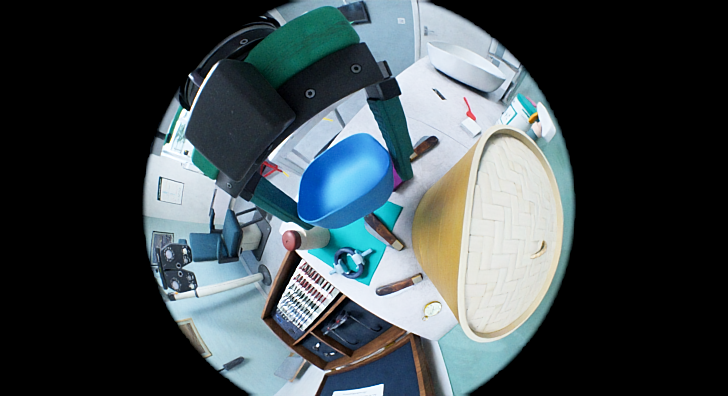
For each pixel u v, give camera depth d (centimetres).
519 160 5.4
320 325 35.2
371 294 24.8
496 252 5.8
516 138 5.6
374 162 14.4
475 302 5.7
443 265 8.6
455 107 24.8
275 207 9.1
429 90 27.6
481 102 21.8
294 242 18.7
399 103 5.2
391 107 5.3
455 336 14.3
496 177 6.5
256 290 134.0
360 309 33.2
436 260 10.4
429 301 21.2
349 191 14.9
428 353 15.6
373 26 41.2
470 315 5.5
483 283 5.8
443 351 12.8
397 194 26.6
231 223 100.6
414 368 10.7
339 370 22.2
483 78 13.0
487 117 21.2
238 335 47.6
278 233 144.5
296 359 53.9
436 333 18.4
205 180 109.5
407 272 23.8
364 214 10.6
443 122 25.5
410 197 25.8
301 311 35.8
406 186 26.3
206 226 130.1
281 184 153.5
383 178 8.1
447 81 26.1
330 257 28.3
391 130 6.6
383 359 19.7
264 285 144.0
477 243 6.7
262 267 145.6
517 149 5.6
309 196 14.0
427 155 25.9
